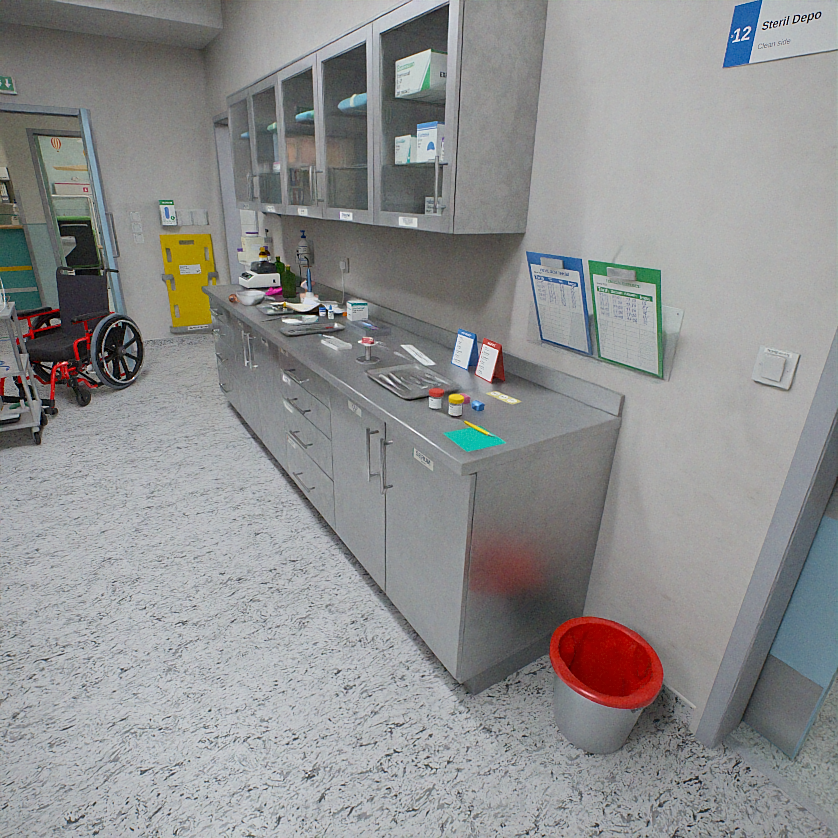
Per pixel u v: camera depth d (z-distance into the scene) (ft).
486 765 4.894
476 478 4.394
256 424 10.371
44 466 9.947
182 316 17.634
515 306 6.242
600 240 5.063
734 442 4.334
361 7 7.790
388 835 4.325
